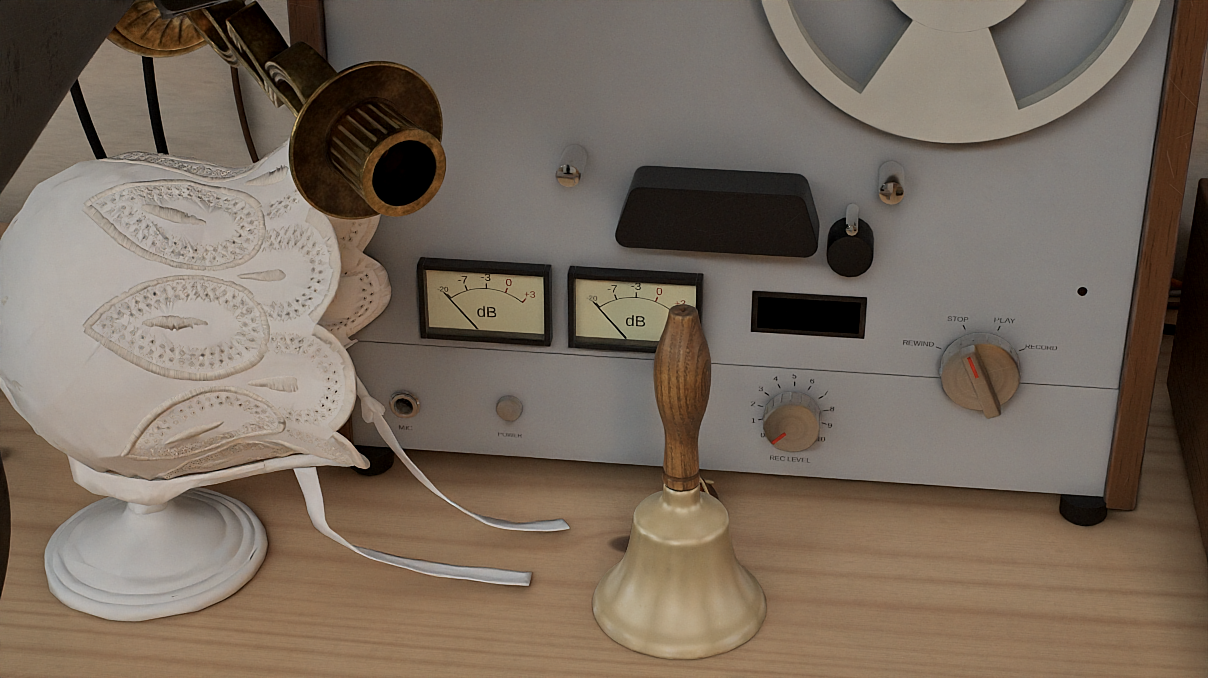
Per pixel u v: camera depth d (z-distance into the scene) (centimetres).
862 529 100.4
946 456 100.8
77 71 40.9
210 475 92.9
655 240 94.1
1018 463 100.5
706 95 93.0
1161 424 109.1
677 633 91.4
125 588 94.3
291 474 104.9
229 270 85.7
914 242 95.3
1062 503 100.9
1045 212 93.7
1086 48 89.5
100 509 99.9
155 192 86.3
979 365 95.5
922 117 90.0
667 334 87.3
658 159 94.9
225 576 95.6
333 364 85.9
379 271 98.3
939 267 95.8
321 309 84.4
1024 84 90.7
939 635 92.9
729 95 92.8
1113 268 94.6
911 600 95.2
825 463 102.0
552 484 104.0
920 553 98.6
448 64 93.9
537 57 93.2
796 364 99.4
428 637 92.8
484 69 93.8
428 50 93.7
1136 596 95.4
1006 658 91.4
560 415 102.6
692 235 93.7
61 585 95.1
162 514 96.4
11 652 91.8
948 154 92.9
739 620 92.4
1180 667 90.7
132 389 86.3
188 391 86.7
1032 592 95.8
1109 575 96.9
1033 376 98.0
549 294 98.3
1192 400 102.9
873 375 99.1
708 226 93.4
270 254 85.9
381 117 63.9
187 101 126.2
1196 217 104.9
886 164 93.1
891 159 93.4
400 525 100.8
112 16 41.8
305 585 96.3
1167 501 102.6
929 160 93.1
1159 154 90.9
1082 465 100.1
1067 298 95.7
